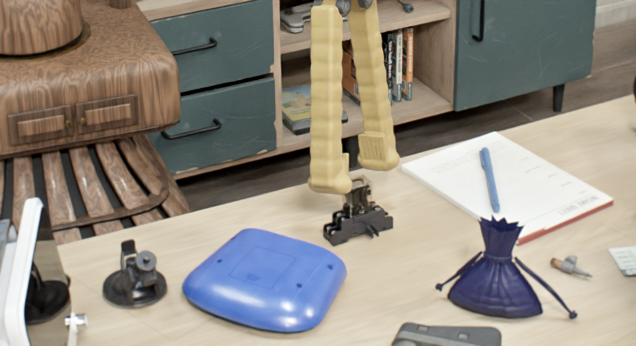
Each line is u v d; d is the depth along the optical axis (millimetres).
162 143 2759
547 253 1392
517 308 1270
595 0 3171
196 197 2960
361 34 1426
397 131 3244
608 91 3427
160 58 2080
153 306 1315
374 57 1428
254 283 1288
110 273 1371
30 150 2035
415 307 1307
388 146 1454
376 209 1432
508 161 1569
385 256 1396
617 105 1718
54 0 2069
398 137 3215
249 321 1264
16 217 2058
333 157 1359
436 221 1460
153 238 1436
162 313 1303
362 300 1320
